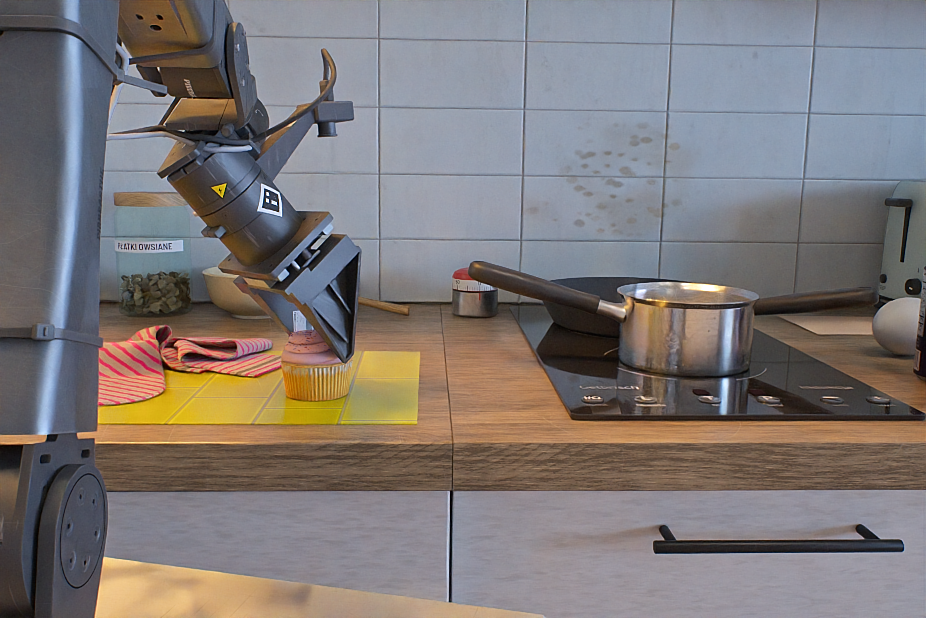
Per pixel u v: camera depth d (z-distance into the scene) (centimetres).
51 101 32.7
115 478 60.8
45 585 29.8
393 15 114.7
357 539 64.4
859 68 118.2
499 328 104.4
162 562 64.1
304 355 70.4
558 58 116.5
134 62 54.0
